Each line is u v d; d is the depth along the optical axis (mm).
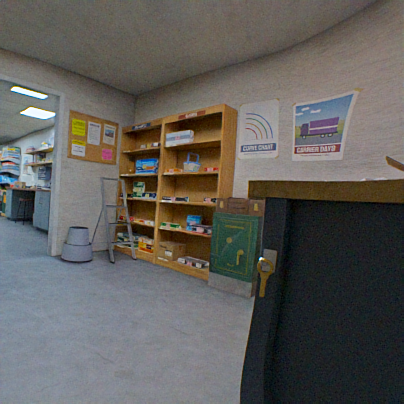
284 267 467
